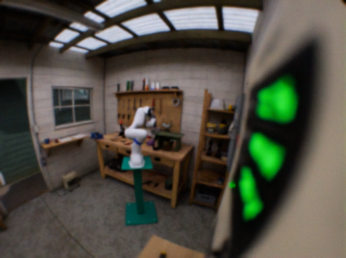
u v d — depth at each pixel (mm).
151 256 634
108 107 2569
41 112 1401
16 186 1545
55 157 1779
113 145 1934
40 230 1012
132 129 1291
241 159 252
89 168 2562
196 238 1366
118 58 2113
